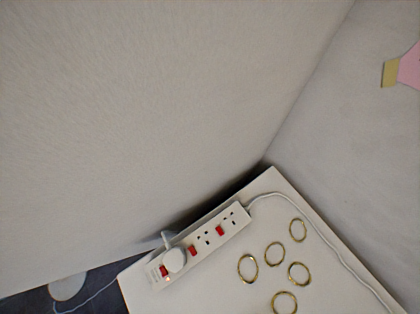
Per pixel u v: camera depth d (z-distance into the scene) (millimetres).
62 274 218
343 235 354
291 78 193
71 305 856
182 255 261
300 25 118
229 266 301
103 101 74
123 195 160
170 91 99
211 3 67
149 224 313
